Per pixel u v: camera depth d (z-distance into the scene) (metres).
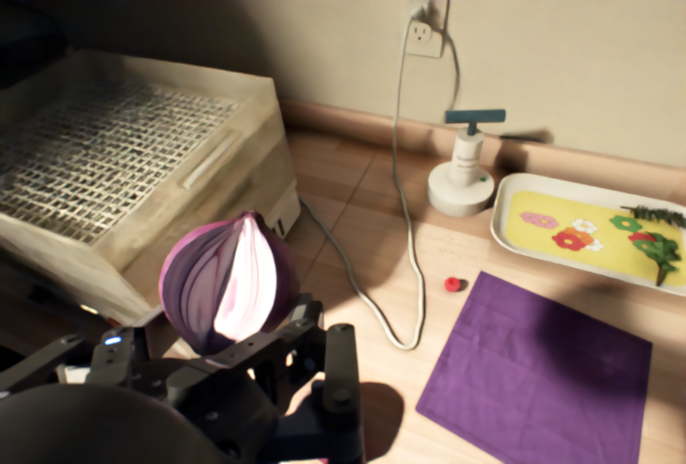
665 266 0.511
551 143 0.628
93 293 0.422
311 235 0.603
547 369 0.445
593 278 0.524
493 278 0.531
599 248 0.552
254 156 0.460
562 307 0.496
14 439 0.072
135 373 0.139
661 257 0.515
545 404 0.421
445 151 0.700
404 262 0.559
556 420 0.410
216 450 0.093
